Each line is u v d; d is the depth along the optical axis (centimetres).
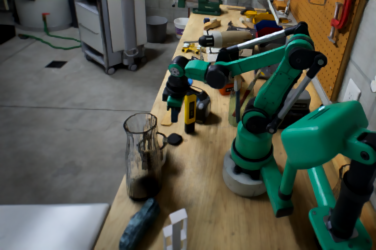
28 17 311.4
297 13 134.8
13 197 147.1
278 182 63.5
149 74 271.0
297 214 66.7
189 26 163.4
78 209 65.1
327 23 95.0
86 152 179.2
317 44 103.3
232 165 71.2
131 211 61.6
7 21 328.1
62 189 154.9
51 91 227.5
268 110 63.0
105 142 188.6
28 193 150.1
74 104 217.7
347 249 31.4
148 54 306.3
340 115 29.6
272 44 139.4
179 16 397.1
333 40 84.6
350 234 32.6
